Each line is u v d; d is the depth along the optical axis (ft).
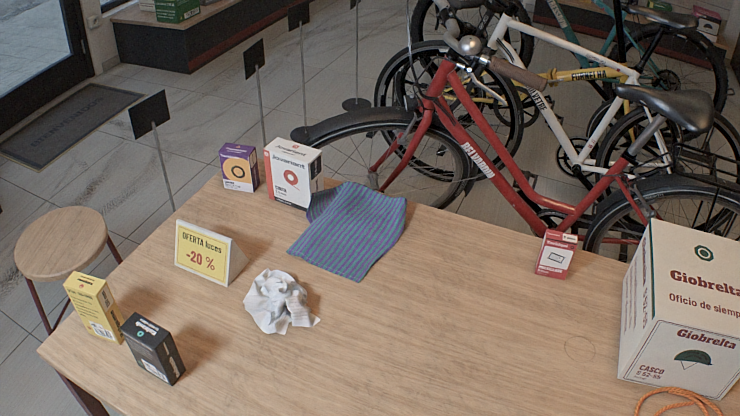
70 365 3.035
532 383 3.066
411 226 4.187
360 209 4.280
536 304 3.565
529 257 3.928
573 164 6.884
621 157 4.495
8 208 7.402
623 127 6.354
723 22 12.259
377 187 6.115
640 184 4.694
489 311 3.521
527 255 3.945
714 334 2.574
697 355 2.707
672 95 3.952
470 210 7.564
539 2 13.615
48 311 5.857
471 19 13.940
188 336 3.299
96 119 9.521
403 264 3.861
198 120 9.451
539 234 5.666
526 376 3.108
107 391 2.918
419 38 10.014
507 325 3.425
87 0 10.132
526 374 3.119
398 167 5.700
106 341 3.216
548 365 3.167
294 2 13.968
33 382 5.030
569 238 3.560
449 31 4.043
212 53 11.455
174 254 3.884
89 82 10.870
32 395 4.897
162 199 7.647
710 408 2.813
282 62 11.430
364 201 4.350
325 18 13.706
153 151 8.652
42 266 4.252
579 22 13.446
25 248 4.419
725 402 2.833
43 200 7.582
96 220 4.767
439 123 5.350
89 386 2.930
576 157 6.889
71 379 3.009
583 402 2.941
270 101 10.008
